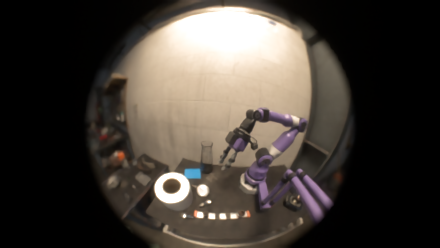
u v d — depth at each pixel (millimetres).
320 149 275
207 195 290
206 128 584
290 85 418
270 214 164
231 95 506
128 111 651
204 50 419
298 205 124
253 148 291
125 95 566
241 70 448
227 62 440
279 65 386
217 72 469
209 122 570
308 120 432
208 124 574
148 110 601
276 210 173
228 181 393
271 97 474
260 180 288
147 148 753
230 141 238
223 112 541
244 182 334
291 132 237
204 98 528
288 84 419
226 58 431
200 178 393
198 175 407
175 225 111
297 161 543
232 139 238
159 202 177
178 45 402
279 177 383
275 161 607
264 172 278
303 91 402
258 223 138
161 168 561
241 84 477
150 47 386
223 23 305
